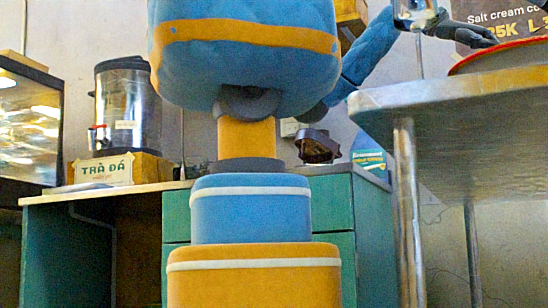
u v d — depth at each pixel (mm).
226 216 978
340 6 1839
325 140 1740
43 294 1883
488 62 795
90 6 2508
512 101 741
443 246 1840
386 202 1833
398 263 1879
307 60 990
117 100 2037
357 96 767
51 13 2579
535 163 1131
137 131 2028
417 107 752
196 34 950
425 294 754
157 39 990
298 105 1156
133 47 2392
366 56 1358
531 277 1739
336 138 2023
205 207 989
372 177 1669
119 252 2211
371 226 1632
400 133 795
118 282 2191
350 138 2006
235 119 1067
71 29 2523
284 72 1006
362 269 1501
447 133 885
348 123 2017
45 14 2590
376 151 1846
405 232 768
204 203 992
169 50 985
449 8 1963
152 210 2074
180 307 929
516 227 1776
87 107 2422
